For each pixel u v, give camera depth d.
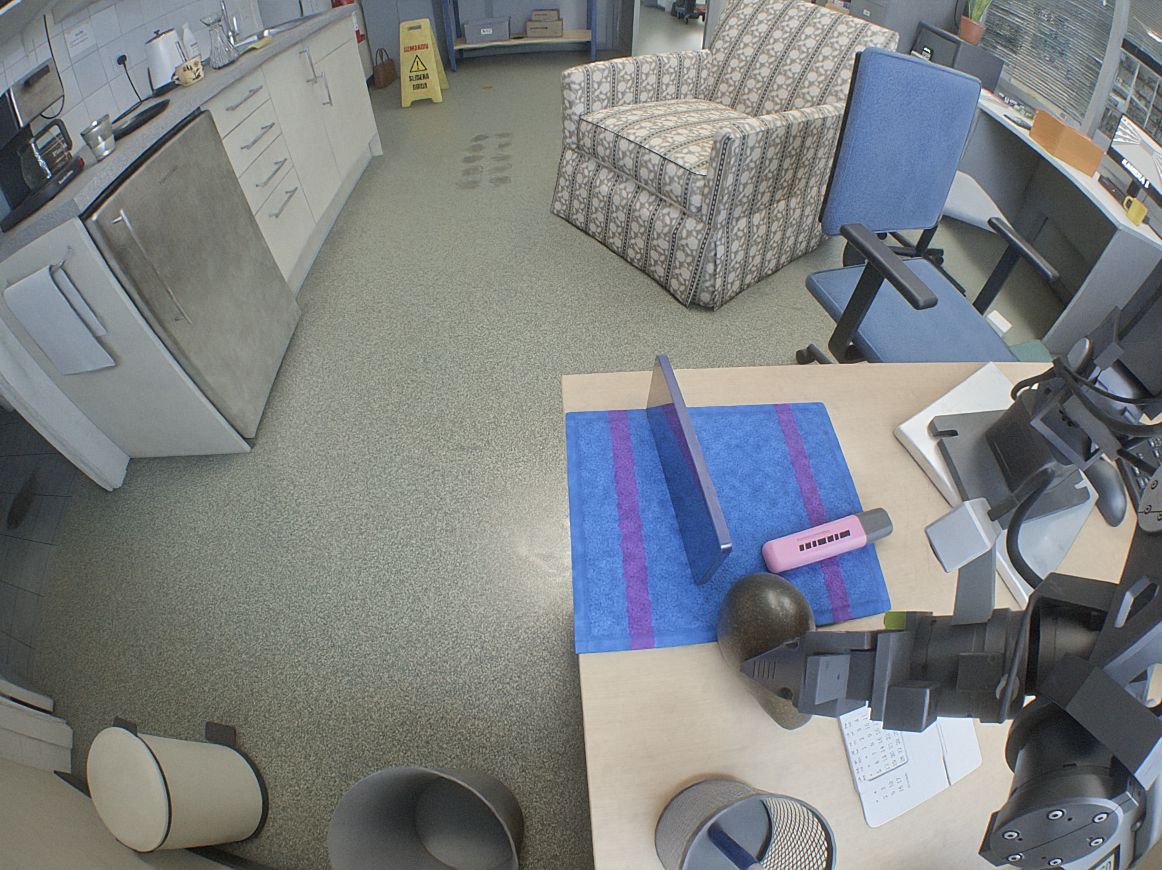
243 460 1.253
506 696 0.927
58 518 1.086
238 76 0.988
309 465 1.248
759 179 1.297
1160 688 0.216
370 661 0.957
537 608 1.042
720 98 1.759
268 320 1.336
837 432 0.426
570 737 0.879
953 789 0.235
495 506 1.188
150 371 0.937
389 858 0.597
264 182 1.247
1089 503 0.351
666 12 5.591
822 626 0.324
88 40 0.667
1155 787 0.106
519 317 1.577
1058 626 0.144
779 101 1.564
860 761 0.258
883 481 0.395
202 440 1.198
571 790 0.814
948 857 0.200
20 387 0.749
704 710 0.294
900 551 0.355
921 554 0.352
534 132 2.504
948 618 0.200
